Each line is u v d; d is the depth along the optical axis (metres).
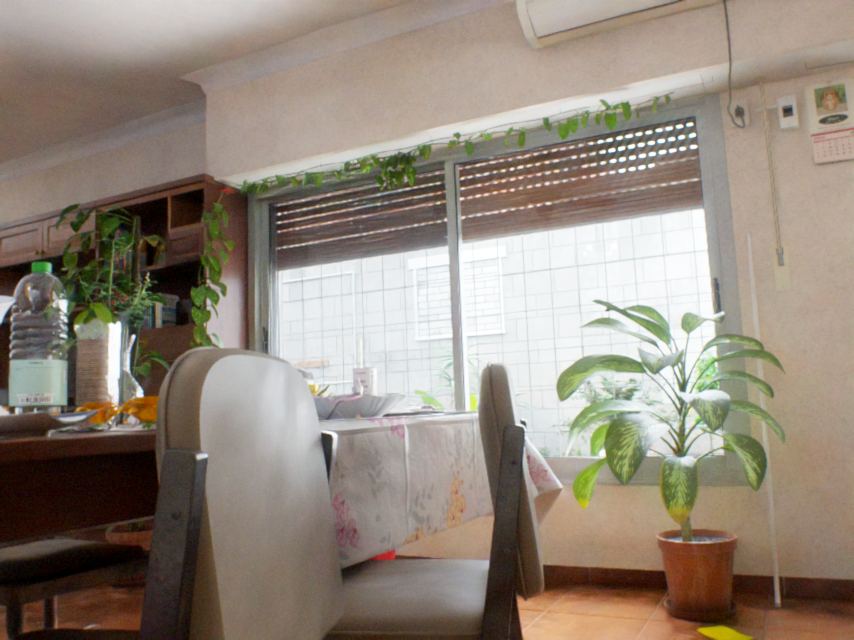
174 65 3.824
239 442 0.755
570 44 3.046
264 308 4.073
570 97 3.027
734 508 2.849
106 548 1.758
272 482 0.827
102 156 4.773
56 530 0.895
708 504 2.895
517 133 3.424
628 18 2.880
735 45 2.738
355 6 3.339
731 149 2.978
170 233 3.920
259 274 4.102
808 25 2.624
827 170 2.805
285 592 0.804
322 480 1.016
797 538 2.737
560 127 3.094
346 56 3.576
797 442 2.769
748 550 2.811
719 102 3.010
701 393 2.509
